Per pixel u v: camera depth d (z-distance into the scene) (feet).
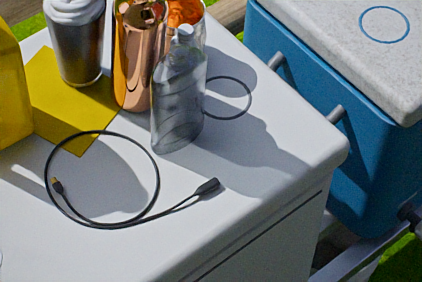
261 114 5.067
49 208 4.692
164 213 4.693
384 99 5.410
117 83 4.886
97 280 4.486
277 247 5.284
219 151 4.924
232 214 4.719
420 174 6.107
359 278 7.087
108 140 4.932
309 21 5.638
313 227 5.452
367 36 5.581
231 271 5.069
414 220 6.274
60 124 4.966
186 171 4.847
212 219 4.697
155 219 4.683
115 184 4.785
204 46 5.170
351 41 5.556
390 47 5.544
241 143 4.957
